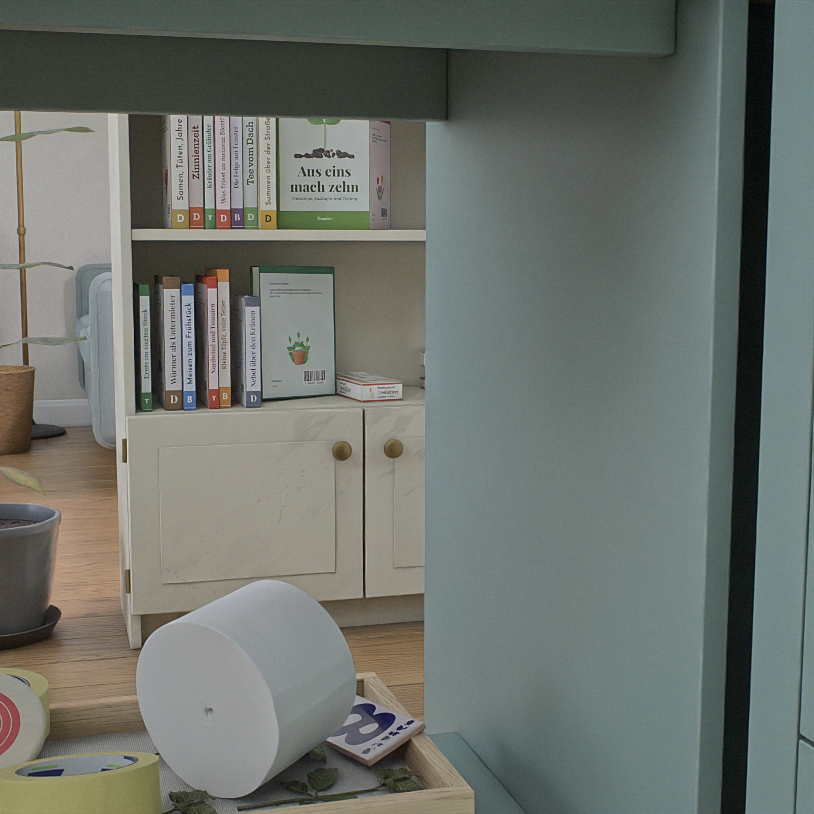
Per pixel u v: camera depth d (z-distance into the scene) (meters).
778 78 0.682
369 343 2.485
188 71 1.100
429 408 1.253
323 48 1.129
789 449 0.684
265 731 0.891
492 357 1.072
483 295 1.089
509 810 1.032
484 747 1.125
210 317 2.144
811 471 0.666
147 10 0.664
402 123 2.450
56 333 4.707
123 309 2.086
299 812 0.846
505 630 1.064
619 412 0.839
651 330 0.791
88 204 4.682
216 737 0.917
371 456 2.212
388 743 0.968
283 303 2.273
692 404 0.744
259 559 2.177
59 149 4.631
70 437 4.487
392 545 2.242
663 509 0.783
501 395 1.054
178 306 2.127
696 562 0.745
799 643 0.681
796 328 0.674
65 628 2.276
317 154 2.211
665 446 0.778
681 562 0.763
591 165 0.868
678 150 0.750
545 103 0.943
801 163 0.664
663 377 0.778
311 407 2.196
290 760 0.920
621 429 0.837
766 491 0.707
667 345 0.771
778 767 0.704
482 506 1.110
